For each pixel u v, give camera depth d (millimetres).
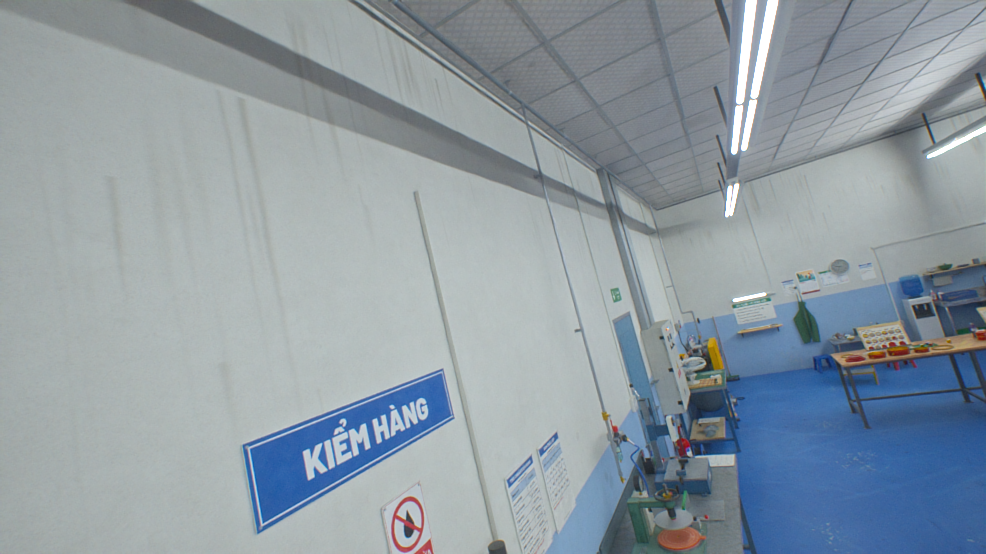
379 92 1833
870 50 3862
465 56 2362
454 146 2295
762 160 7406
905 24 3512
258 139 1250
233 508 942
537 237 3007
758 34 1770
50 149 835
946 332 7412
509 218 2673
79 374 785
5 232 752
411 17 1970
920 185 7545
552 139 4042
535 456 2158
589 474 2685
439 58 2422
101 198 885
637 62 3059
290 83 1413
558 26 2441
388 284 1562
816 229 8234
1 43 814
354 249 1463
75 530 729
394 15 2055
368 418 1314
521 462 2012
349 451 1225
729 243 8910
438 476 1521
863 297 7921
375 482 1283
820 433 5418
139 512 806
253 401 1040
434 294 1788
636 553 2467
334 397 1239
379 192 1657
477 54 2511
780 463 4916
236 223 1123
